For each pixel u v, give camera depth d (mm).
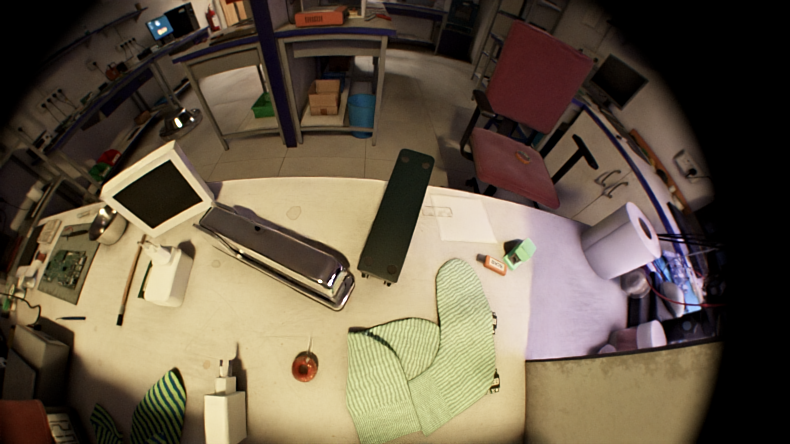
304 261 204
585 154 521
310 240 283
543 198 679
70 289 262
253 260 258
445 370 222
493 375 207
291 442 204
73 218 335
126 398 209
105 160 1250
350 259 273
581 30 573
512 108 659
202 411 212
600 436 99
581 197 808
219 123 1632
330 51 851
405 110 1622
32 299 259
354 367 214
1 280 477
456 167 1358
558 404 158
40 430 104
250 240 213
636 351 87
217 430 166
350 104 1194
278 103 1076
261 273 268
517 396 212
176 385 213
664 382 59
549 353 227
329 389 224
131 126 1564
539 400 186
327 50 846
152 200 240
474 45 2126
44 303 255
